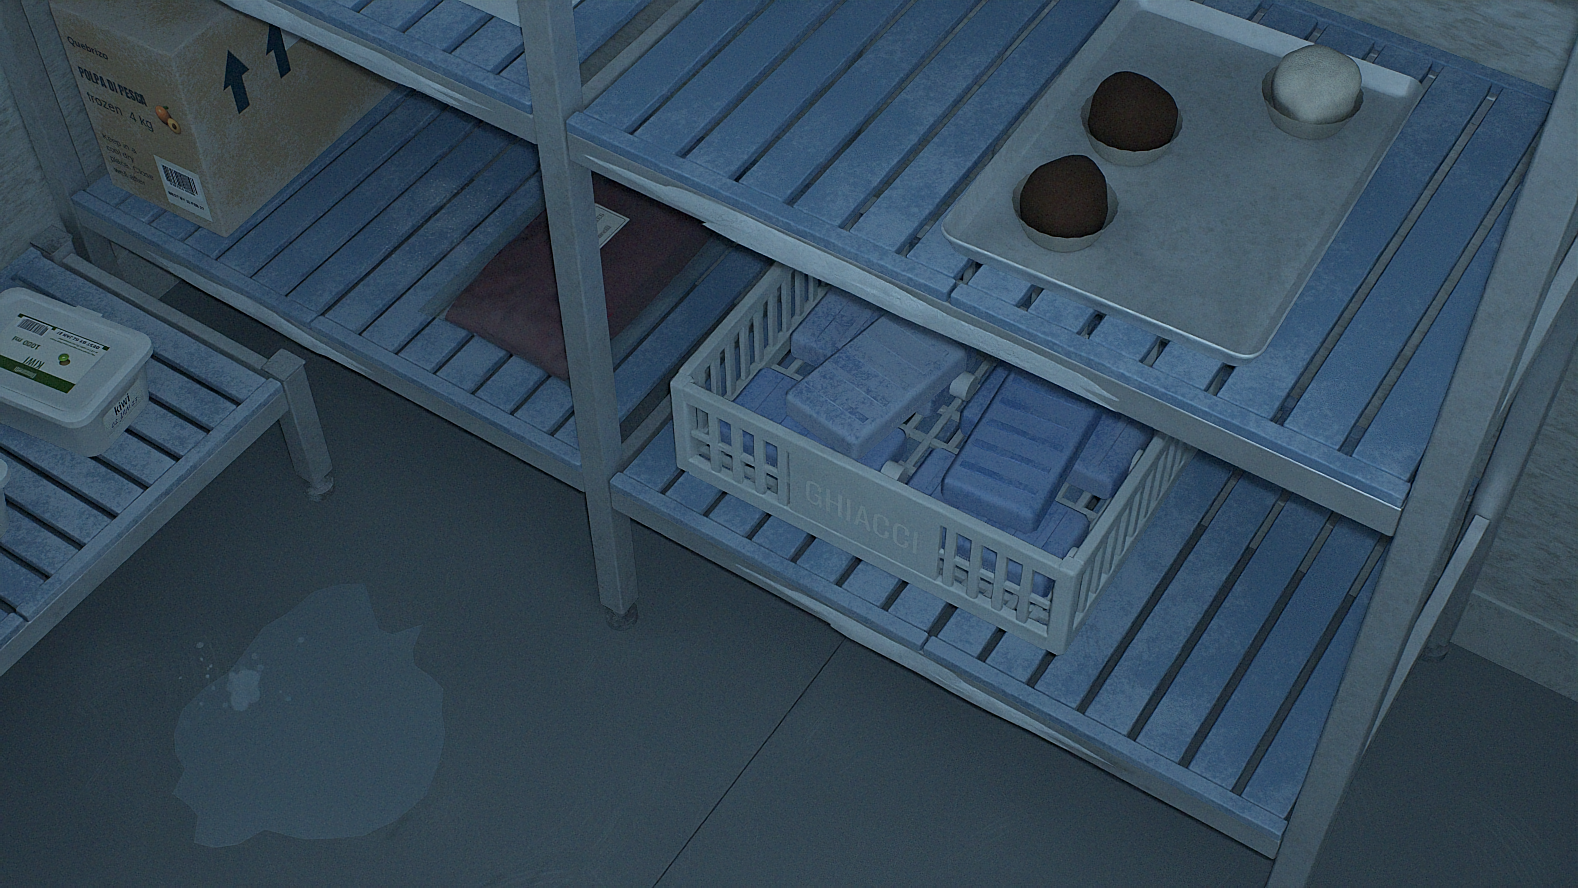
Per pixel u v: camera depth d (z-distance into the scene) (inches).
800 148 58.26
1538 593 74.65
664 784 75.05
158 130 77.28
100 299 80.97
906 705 77.22
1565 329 63.88
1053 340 53.27
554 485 84.42
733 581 81.11
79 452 75.30
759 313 72.55
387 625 79.85
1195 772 64.17
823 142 58.42
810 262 56.81
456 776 75.35
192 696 77.75
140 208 81.55
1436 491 48.78
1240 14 62.12
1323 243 55.12
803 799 74.59
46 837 73.81
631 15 62.71
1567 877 72.23
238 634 79.63
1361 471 50.24
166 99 75.37
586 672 78.32
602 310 66.35
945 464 70.20
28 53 77.01
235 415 76.86
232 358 79.93
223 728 76.80
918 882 72.34
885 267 55.17
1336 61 56.97
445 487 84.40
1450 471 48.07
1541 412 66.71
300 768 75.63
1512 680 77.71
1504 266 43.15
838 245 55.72
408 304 77.89
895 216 56.38
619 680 78.07
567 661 78.67
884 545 68.30
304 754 76.02
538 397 74.71
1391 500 49.93
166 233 80.67
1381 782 74.84
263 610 80.37
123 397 74.99
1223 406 51.68
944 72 60.43
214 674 78.40
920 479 69.87
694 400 68.69
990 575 66.19
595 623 79.83
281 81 79.26
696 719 76.89
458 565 81.75
